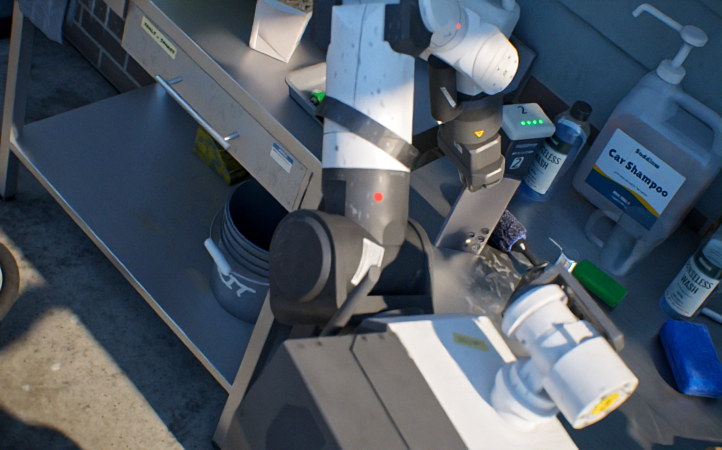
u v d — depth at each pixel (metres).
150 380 2.350
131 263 2.302
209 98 1.855
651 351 1.618
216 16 1.883
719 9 1.696
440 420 0.899
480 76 1.275
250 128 1.805
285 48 1.828
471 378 0.963
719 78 1.741
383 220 1.045
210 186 2.540
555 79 1.961
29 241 2.519
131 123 2.611
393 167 1.050
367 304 1.018
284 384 0.877
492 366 0.993
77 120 2.561
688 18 1.746
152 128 2.620
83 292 2.463
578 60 1.917
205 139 2.548
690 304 1.648
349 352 0.908
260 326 2.002
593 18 1.860
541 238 1.726
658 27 1.785
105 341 2.386
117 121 2.601
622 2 1.815
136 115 2.636
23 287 2.421
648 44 1.806
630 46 1.829
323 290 1.002
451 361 0.967
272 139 1.774
